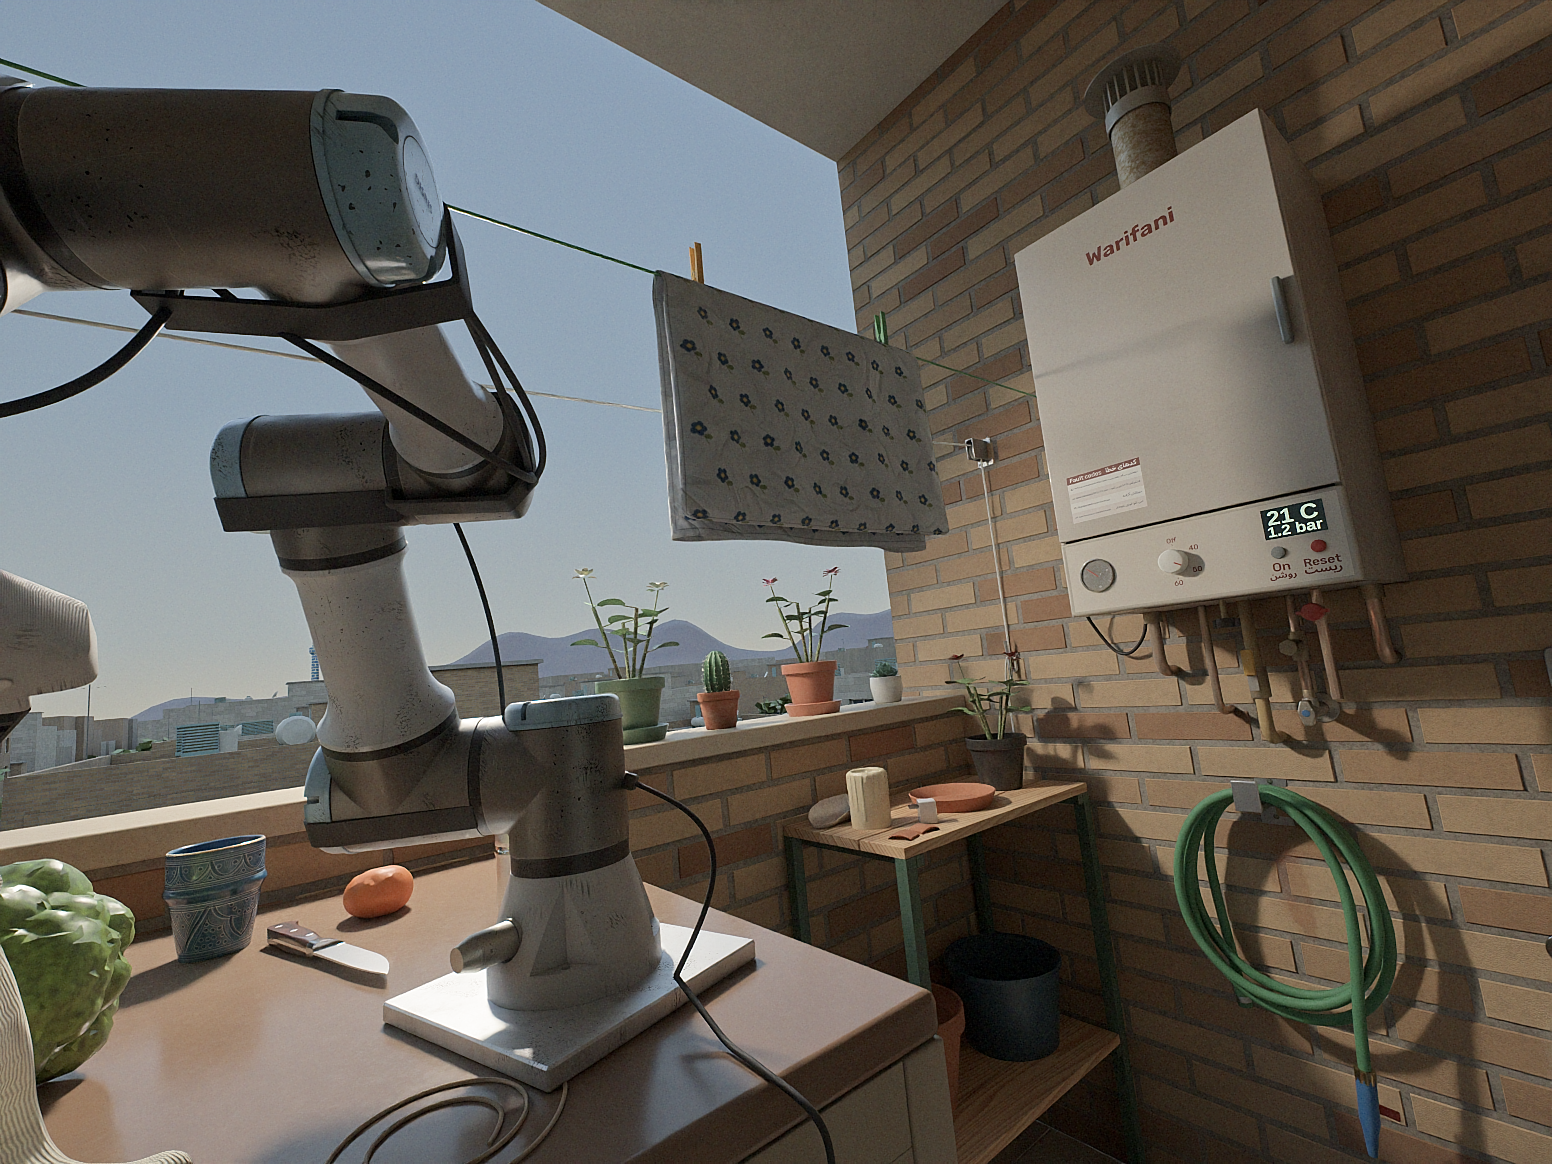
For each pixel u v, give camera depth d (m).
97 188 0.217
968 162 1.785
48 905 0.455
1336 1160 1.168
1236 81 1.303
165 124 0.217
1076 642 1.539
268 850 0.871
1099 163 1.510
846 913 1.432
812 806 1.428
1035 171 1.630
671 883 1.205
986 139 1.739
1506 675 1.020
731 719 1.401
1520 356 1.011
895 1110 0.425
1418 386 1.098
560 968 0.470
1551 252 0.987
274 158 0.222
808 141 2.082
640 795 1.194
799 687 1.549
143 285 0.247
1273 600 1.247
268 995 0.565
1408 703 1.105
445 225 0.281
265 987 0.582
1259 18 1.275
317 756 0.491
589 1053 0.409
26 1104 0.356
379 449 0.410
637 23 1.658
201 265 0.239
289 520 0.409
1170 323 1.110
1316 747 1.198
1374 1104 1.054
